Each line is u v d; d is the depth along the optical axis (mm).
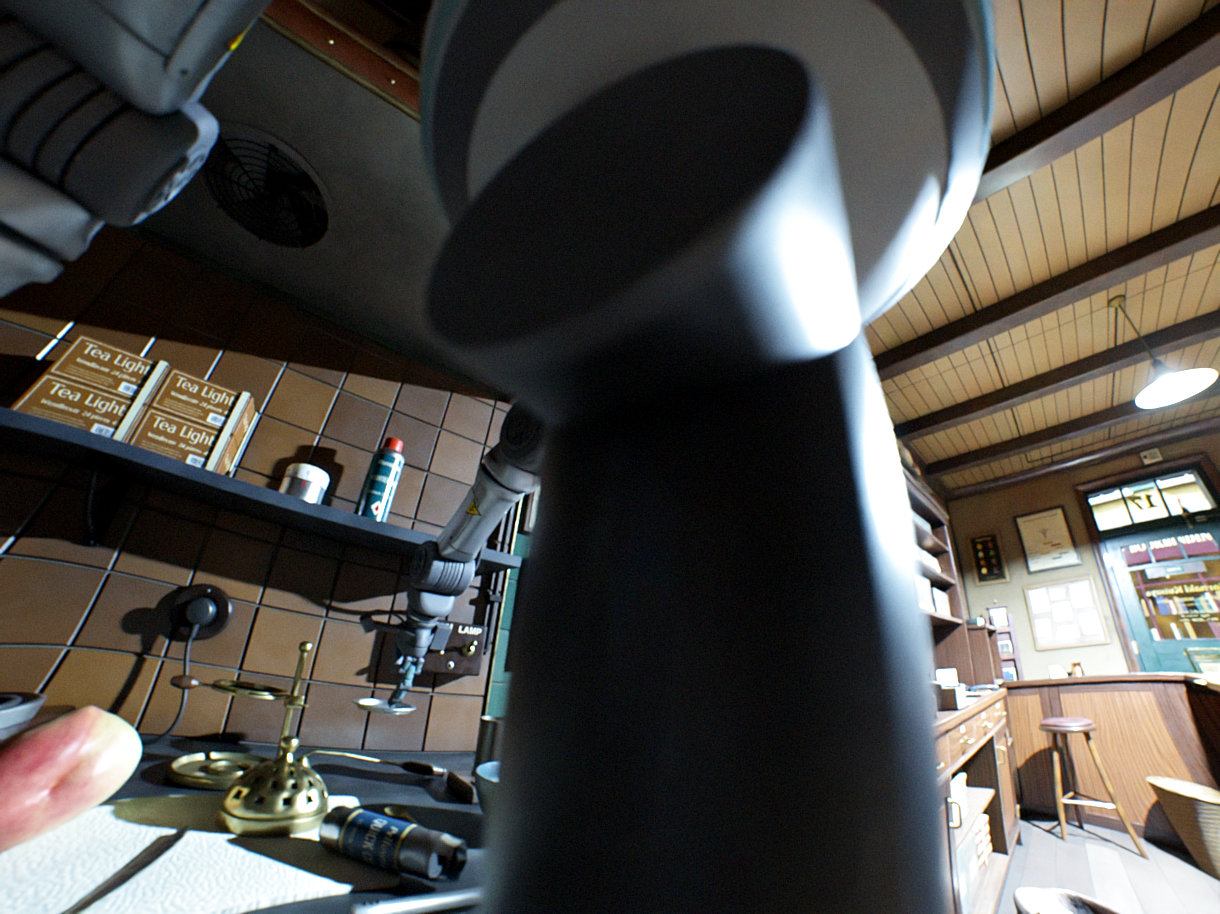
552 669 65
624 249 59
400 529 623
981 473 4075
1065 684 2364
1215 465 2760
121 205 164
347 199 568
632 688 56
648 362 66
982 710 1748
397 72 443
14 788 221
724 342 67
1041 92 1214
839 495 68
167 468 440
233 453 555
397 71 444
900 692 57
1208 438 2837
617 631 61
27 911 191
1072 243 1722
